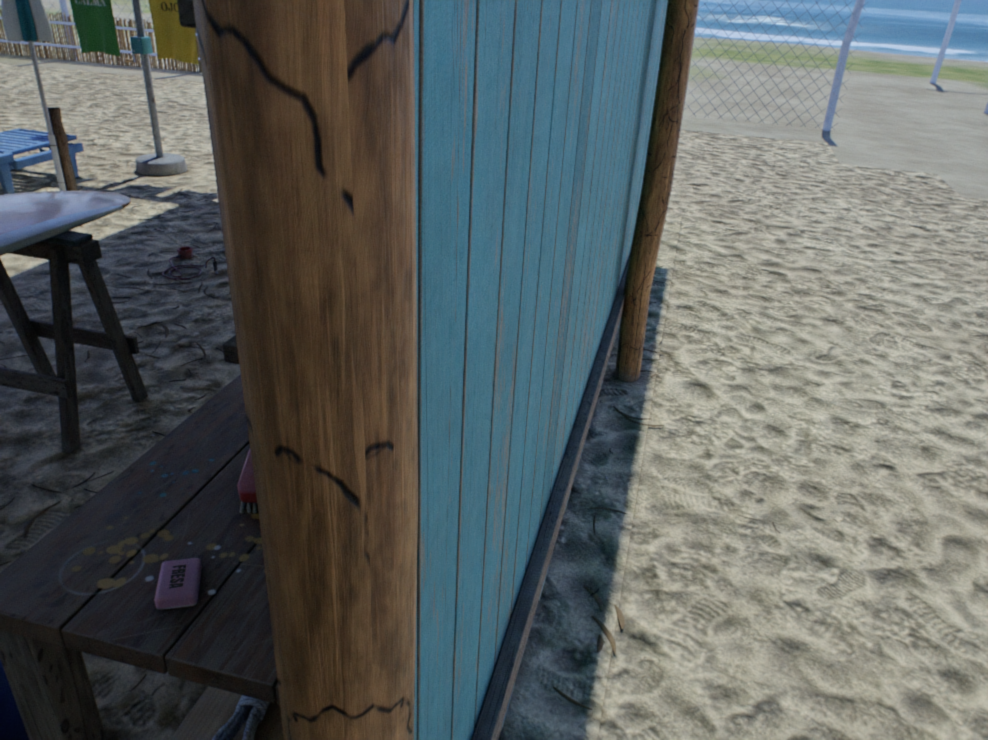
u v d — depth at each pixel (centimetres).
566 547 250.5
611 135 207.4
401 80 39.6
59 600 105.4
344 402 45.2
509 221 100.4
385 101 39.0
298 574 51.8
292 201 39.3
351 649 54.7
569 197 149.8
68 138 596.3
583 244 185.7
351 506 49.0
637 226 320.9
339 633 54.0
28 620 102.0
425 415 77.0
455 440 91.2
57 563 111.6
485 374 101.4
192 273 443.0
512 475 137.6
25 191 566.2
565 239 154.0
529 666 207.5
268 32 35.5
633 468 292.1
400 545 53.6
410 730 64.5
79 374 332.8
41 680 108.6
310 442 46.4
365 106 38.2
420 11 58.4
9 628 103.7
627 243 356.2
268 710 158.5
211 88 38.8
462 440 95.2
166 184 602.6
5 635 105.7
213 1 35.9
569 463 220.3
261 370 45.1
